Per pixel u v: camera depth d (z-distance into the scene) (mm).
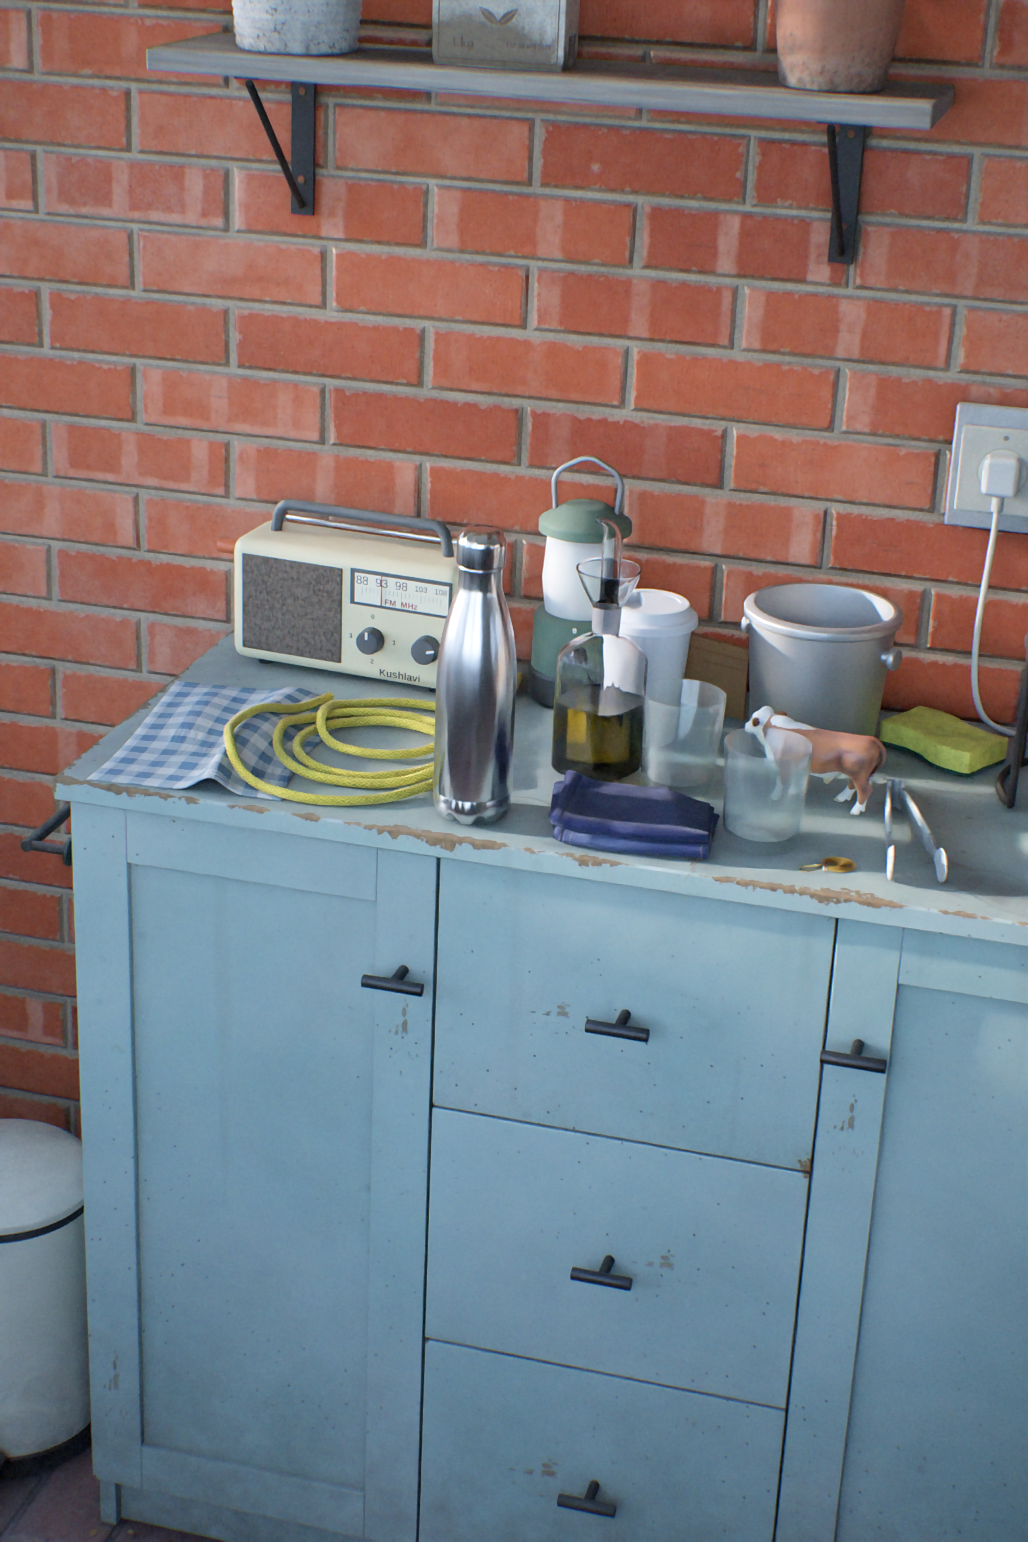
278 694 2369
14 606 2667
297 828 2136
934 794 2235
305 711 2356
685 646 2283
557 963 2130
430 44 2323
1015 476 2276
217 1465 2444
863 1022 2071
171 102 2410
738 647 2370
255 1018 2245
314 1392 2387
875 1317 2184
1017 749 2184
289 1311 2358
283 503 2441
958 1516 2238
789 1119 2125
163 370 2517
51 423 2576
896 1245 2151
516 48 2167
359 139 2373
